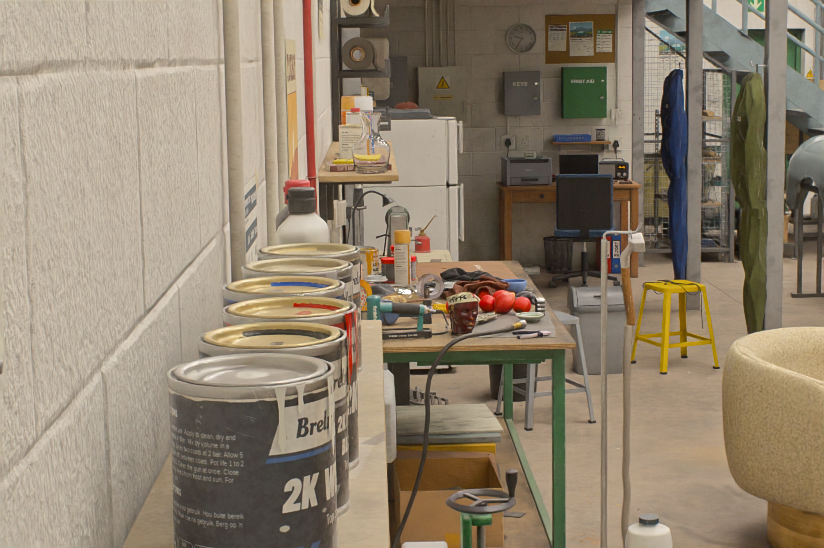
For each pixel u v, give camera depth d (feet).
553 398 15.916
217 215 5.894
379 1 41.043
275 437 3.161
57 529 2.868
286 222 5.687
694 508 19.887
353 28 26.995
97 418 3.297
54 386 2.872
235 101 6.067
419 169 27.912
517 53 41.188
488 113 41.531
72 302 3.056
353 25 25.255
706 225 47.038
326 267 5.052
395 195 27.967
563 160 41.106
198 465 3.189
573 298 28.038
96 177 3.344
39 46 2.792
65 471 2.951
